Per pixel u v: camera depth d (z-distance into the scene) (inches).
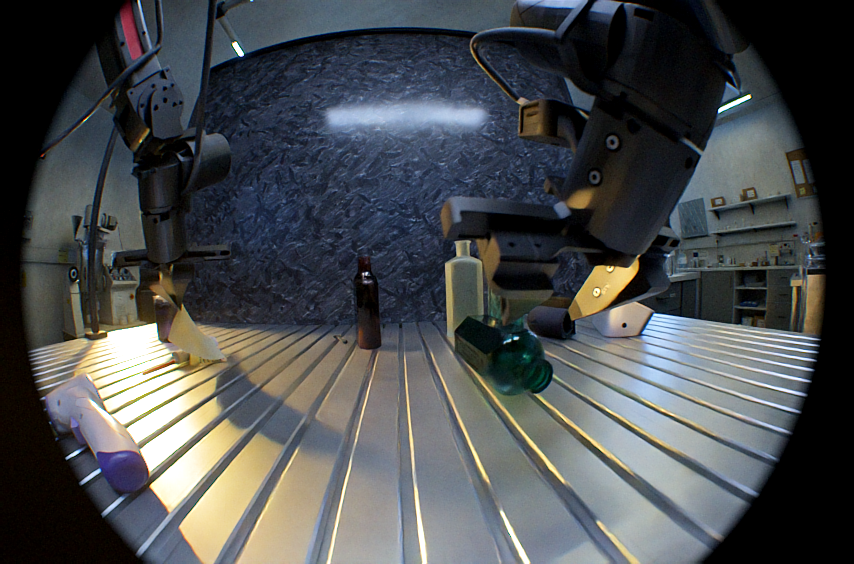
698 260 103.23
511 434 7.18
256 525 2.64
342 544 2.75
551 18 2.83
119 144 52.25
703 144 2.00
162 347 12.48
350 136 26.17
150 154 6.08
